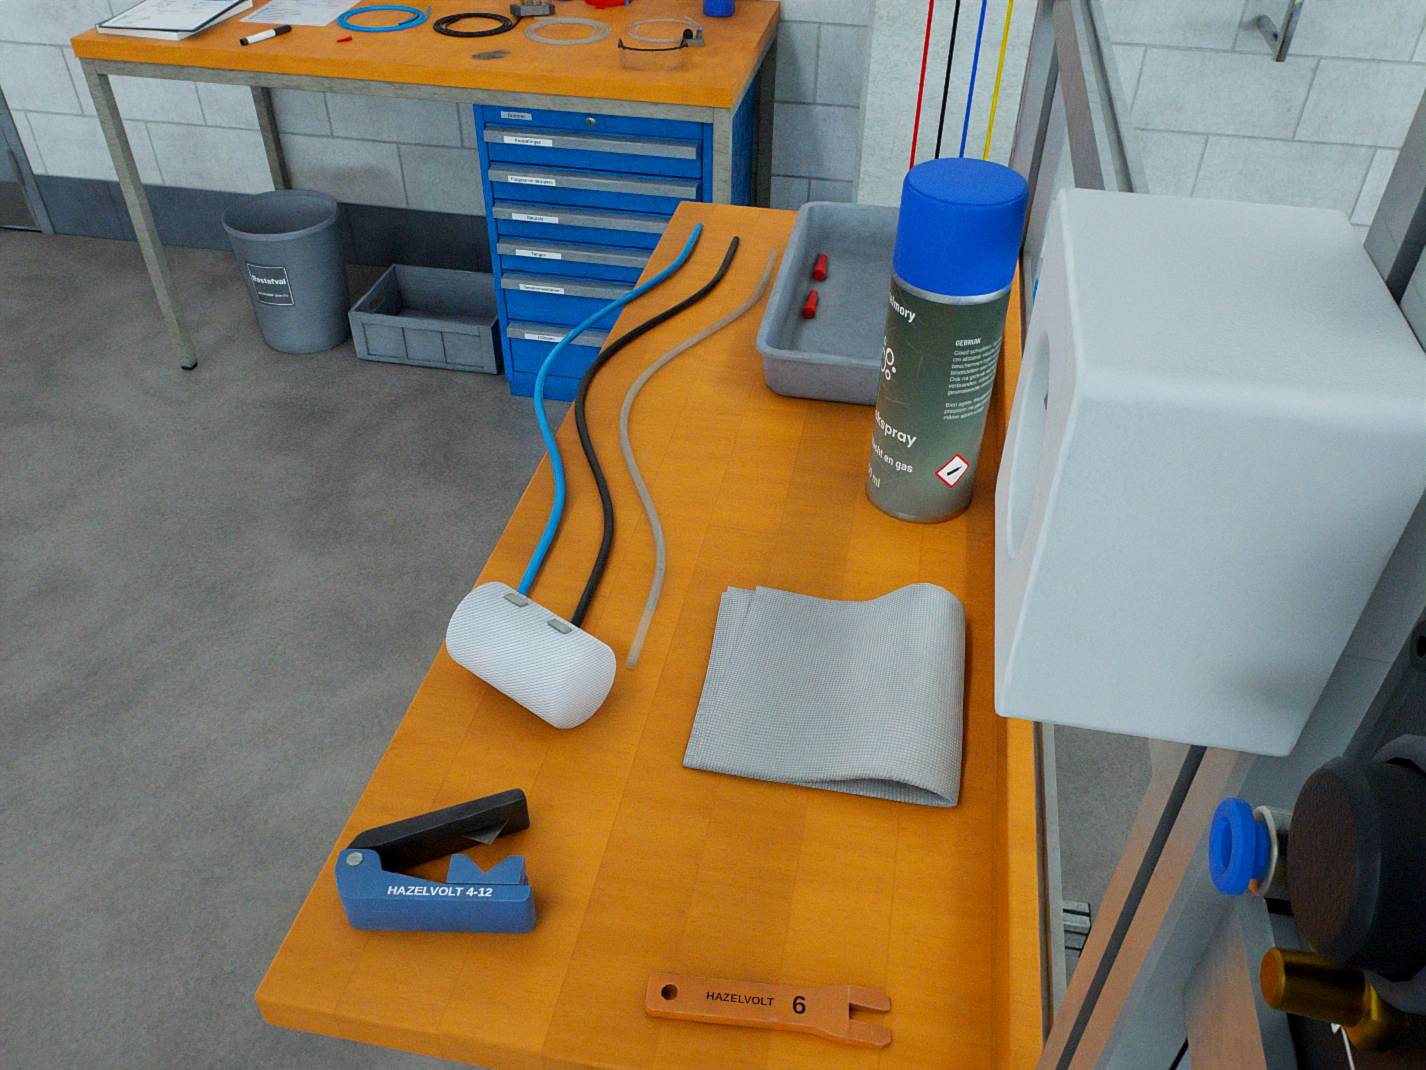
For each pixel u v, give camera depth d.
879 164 2.590
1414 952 0.114
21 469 2.725
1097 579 0.175
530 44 2.554
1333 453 0.154
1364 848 0.114
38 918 1.803
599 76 2.388
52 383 3.023
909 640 0.574
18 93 3.435
